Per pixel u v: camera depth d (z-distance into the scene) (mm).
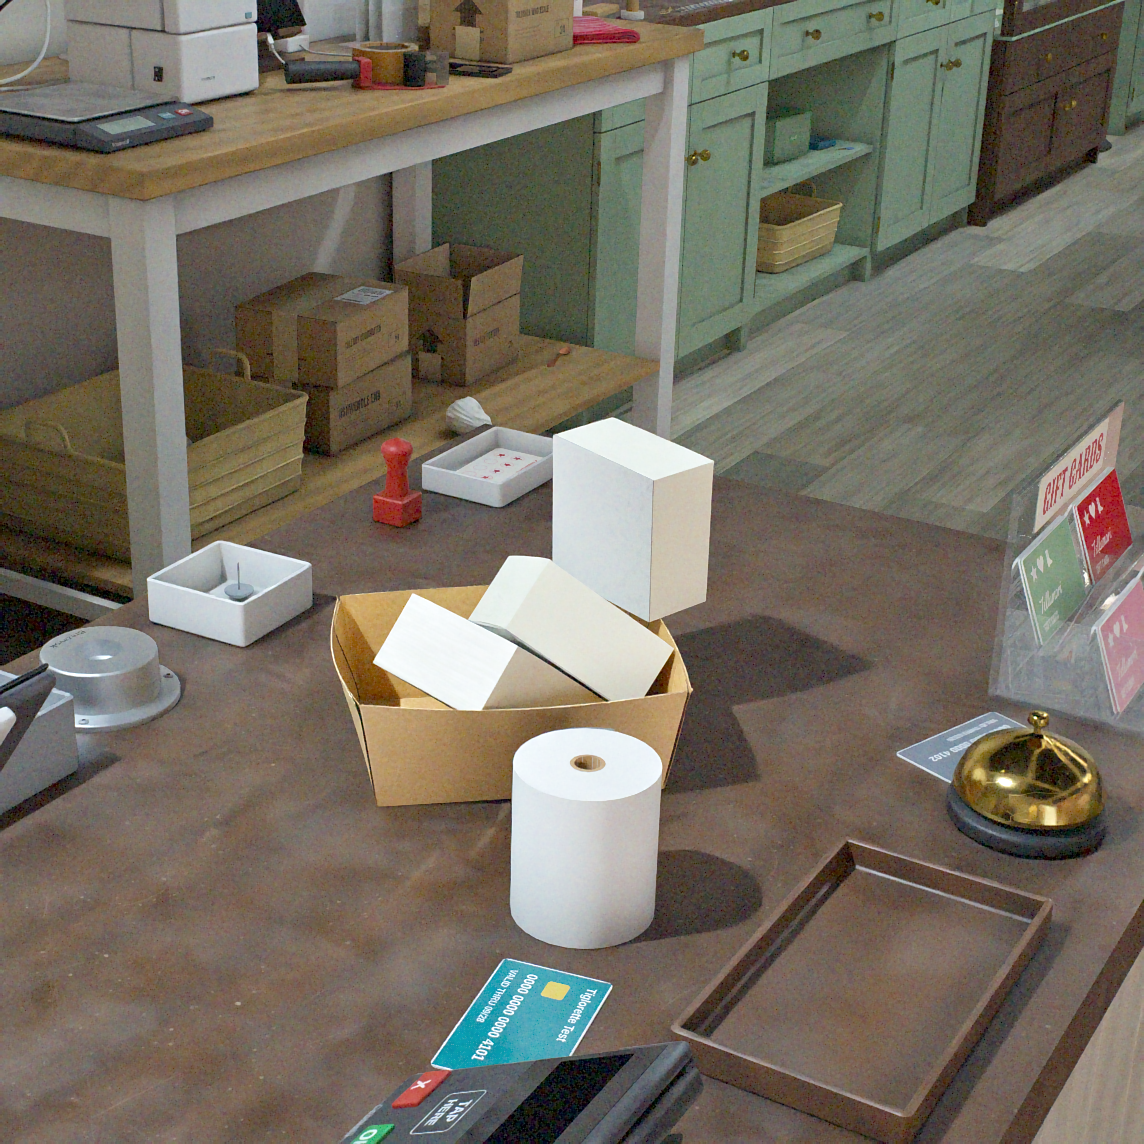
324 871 988
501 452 1531
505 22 3304
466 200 4252
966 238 6075
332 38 3536
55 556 2990
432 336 3781
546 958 925
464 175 4234
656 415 4023
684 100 3811
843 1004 893
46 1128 806
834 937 941
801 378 4748
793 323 5174
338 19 3538
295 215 3948
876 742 1130
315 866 992
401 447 1386
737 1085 841
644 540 1097
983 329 5175
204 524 3067
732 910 967
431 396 3731
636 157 4204
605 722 1037
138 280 2607
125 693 1123
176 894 966
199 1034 865
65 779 1064
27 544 3029
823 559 1372
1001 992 895
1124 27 7505
